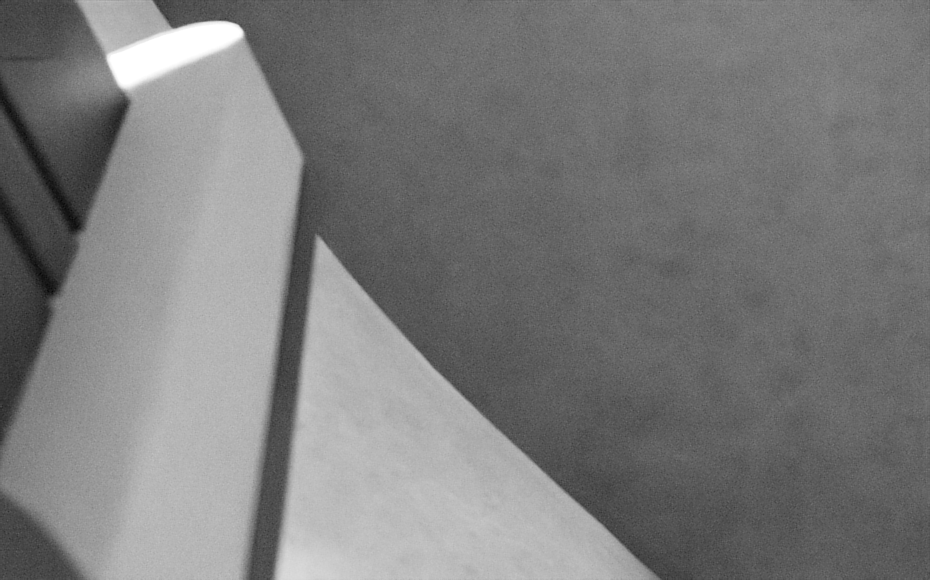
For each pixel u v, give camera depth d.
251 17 0.116
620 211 0.115
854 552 0.118
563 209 0.115
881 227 0.112
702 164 0.113
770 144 0.112
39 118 0.056
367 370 0.086
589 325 0.117
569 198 0.115
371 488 0.080
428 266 0.118
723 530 0.119
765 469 0.118
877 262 0.113
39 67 0.058
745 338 0.116
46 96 0.057
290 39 0.116
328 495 0.078
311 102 0.116
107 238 0.055
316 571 0.076
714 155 0.113
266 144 0.064
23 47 0.057
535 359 0.118
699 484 0.119
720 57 0.111
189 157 0.058
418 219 0.117
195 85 0.064
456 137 0.115
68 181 0.056
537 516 0.085
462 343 0.119
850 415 0.116
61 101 0.058
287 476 0.052
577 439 0.119
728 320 0.116
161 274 0.051
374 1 0.114
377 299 0.119
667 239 0.115
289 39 0.116
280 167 0.065
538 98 0.114
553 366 0.118
